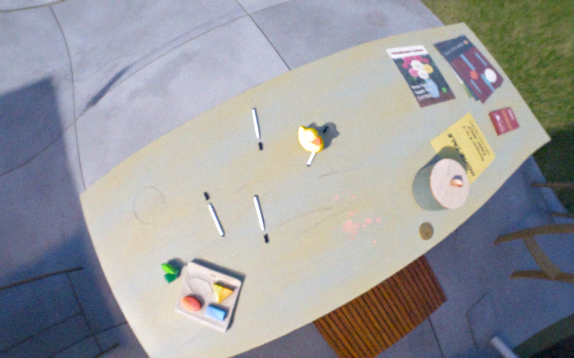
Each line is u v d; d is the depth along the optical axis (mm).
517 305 1395
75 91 1689
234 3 1788
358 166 790
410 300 1417
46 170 1574
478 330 1348
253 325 717
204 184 782
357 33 1727
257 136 798
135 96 1652
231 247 753
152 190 780
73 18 1842
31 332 1369
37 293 1413
